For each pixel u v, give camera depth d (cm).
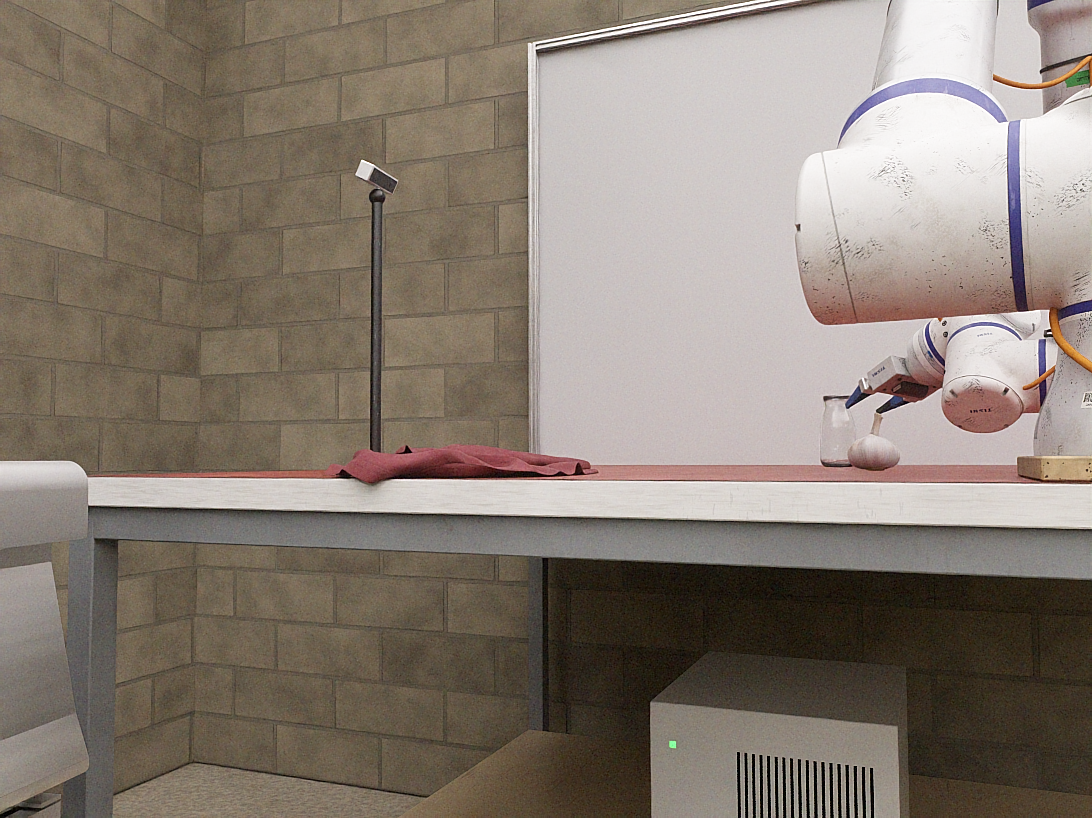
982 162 73.2
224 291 265.6
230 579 259.8
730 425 203.9
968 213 73.0
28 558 68.3
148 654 247.2
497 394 231.7
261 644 254.7
